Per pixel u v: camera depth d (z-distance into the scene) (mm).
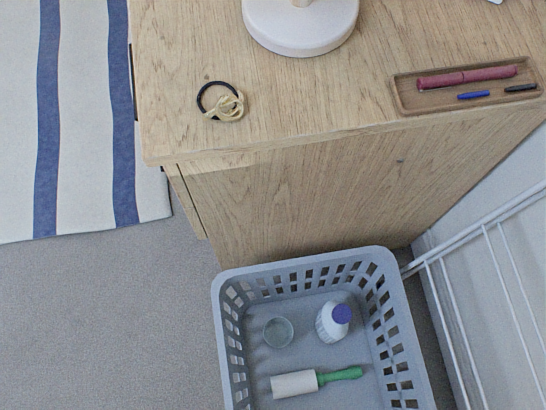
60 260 1235
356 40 588
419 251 1210
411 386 1140
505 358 894
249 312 1192
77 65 1446
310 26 566
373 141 611
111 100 1402
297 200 770
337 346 1167
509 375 889
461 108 553
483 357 982
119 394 1123
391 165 699
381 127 556
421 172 749
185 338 1171
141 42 582
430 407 893
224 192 683
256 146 545
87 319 1184
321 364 1151
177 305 1199
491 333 933
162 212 1278
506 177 796
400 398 1019
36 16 1509
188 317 1189
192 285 1218
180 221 1279
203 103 552
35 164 1326
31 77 1428
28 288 1208
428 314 1202
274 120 546
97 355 1154
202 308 1198
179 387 1131
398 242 1192
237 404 936
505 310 867
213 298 959
